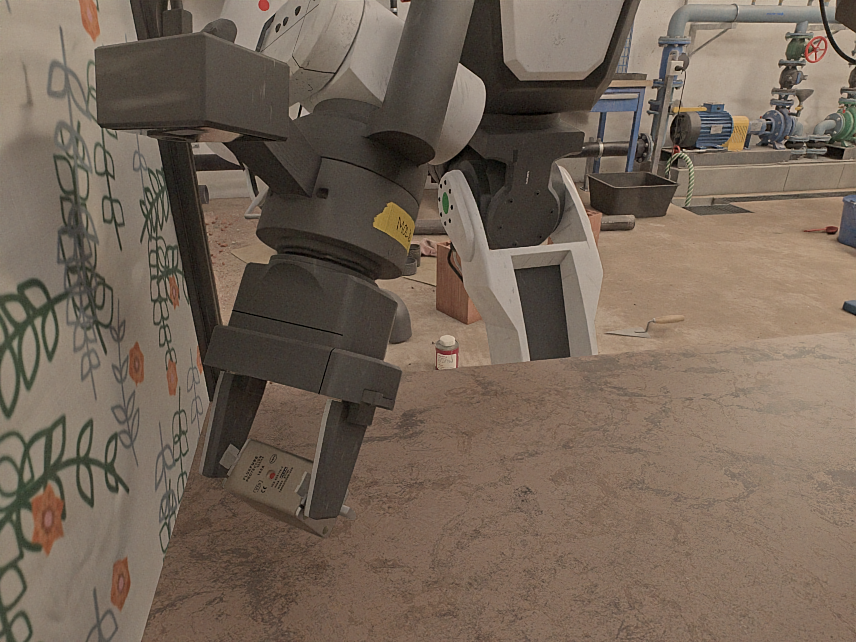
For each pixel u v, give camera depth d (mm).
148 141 396
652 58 4417
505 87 619
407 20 303
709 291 2651
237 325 318
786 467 441
